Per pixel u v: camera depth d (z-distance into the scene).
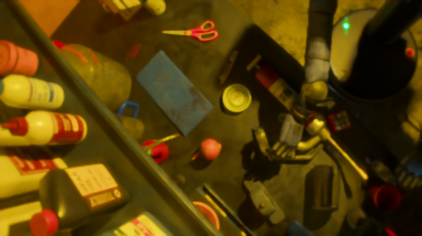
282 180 1.029
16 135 0.477
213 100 1.089
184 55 1.118
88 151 0.645
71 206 0.444
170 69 1.115
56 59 0.661
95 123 0.645
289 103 0.977
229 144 1.071
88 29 1.208
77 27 1.220
